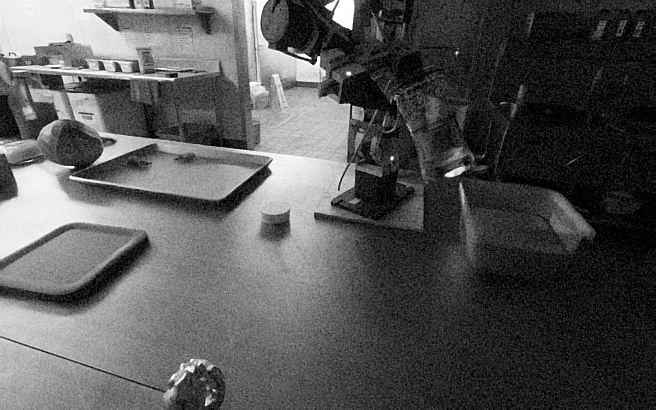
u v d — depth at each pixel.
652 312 1.788
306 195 0.864
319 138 4.617
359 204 0.783
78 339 0.447
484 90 2.991
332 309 0.508
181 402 0.334
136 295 0.524
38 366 0.410
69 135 0.915
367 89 0.441
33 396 0.376
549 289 0.562
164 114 4.060
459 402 0.383
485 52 2.868
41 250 0.601
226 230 0.702
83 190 0.856
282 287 0.549
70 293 0.503
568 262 0.632
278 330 0.469
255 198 0.841
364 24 0.476
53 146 0.902
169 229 0.700
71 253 0.595
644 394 0.398
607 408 0.381
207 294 0.530
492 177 2.977
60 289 0.507
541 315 0.508
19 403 0.369
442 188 0.927
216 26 3.425
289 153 4.005
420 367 0.422
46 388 0.385
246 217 0.753
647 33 2.527
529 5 2.652
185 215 0.754
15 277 0.534
